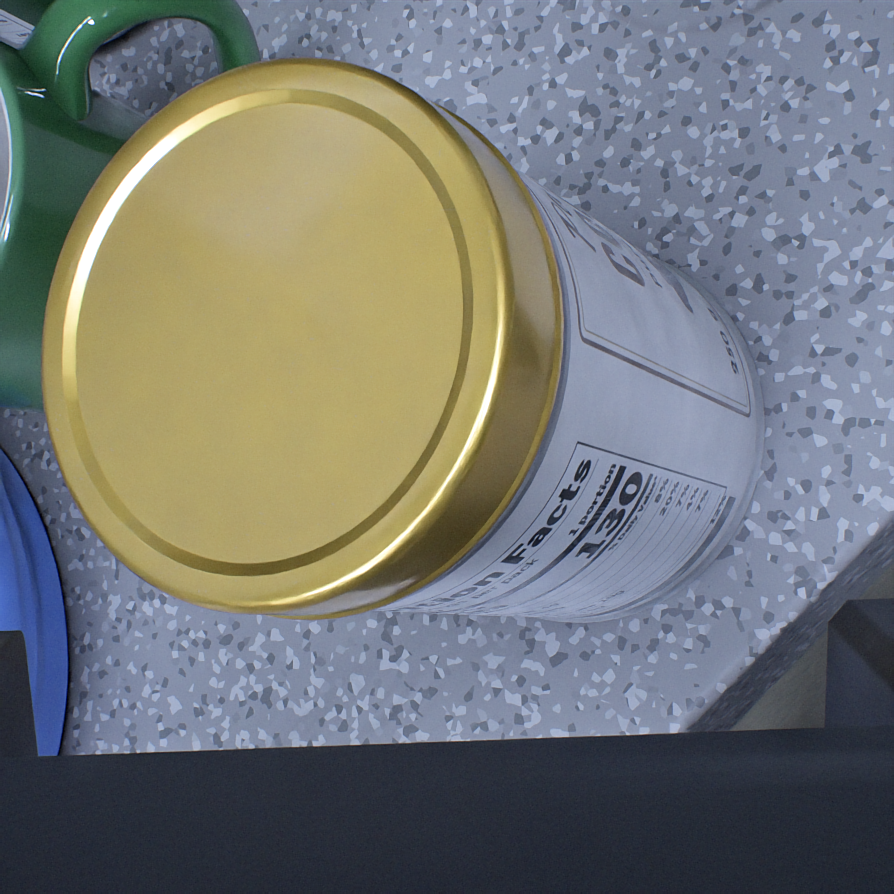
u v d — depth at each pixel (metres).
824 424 0.316
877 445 0.310
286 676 0.370
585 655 0.335
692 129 0.337
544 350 0.220
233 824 0.072
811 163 0.324
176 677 0.385
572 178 0.349
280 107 0.232
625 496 0.265
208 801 0.074
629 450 0.258
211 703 0.379
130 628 0.394
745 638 0.318
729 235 0.330
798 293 0.322
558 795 0.073
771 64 0.330
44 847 0.070
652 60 0.343
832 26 0.325
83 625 0.401
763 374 0.323
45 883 0.067
